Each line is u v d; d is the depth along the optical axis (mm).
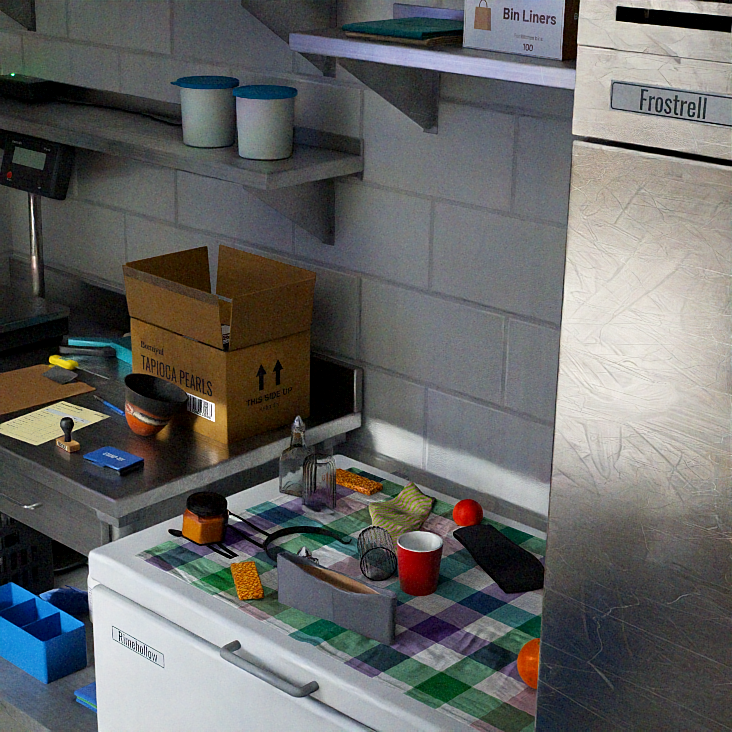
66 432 2970
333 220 3165
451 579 2587
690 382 1638
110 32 3543
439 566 2526
